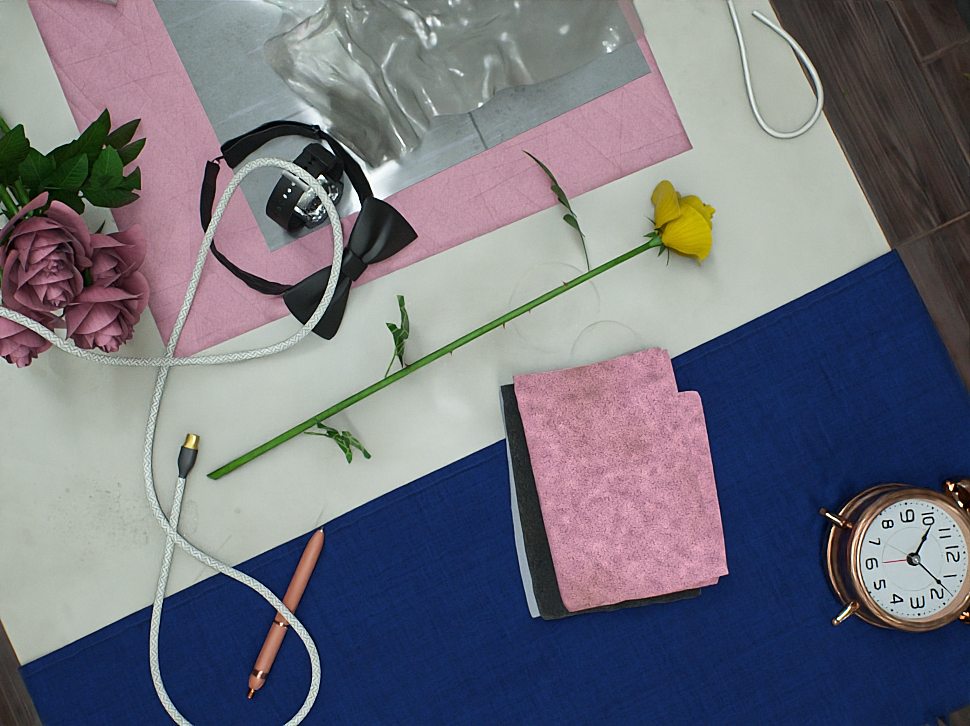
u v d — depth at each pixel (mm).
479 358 957
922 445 952
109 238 864
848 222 961
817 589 947
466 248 961
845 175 963
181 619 947
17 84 968
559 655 945
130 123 949
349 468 953
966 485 904
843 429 952
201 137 966
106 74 968
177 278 960
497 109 965
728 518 949
